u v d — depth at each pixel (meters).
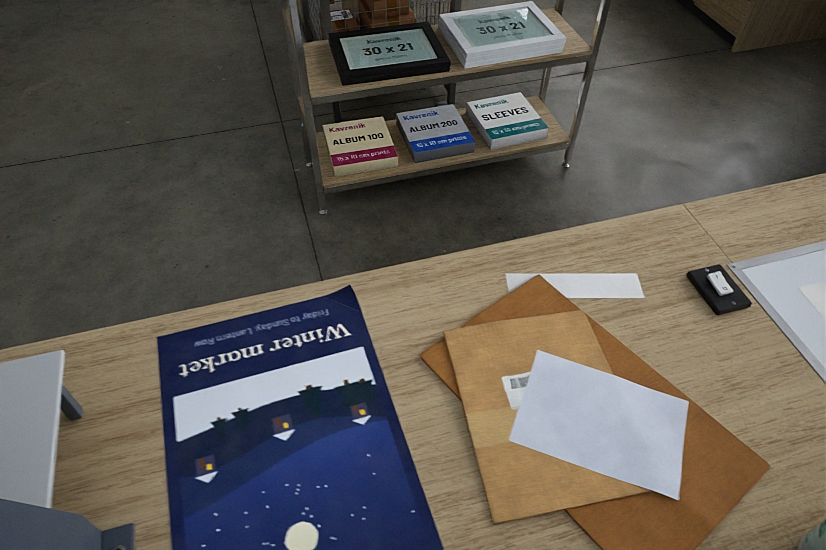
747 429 0.809
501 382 0.844
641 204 2.385
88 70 2.990
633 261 1.003
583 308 0.939
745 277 0.980
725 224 1.060
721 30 3.223
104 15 3.351
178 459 0.777
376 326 0.915
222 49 3.125
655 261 1.003
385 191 2.427
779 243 1.031
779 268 0.995
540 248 1.021
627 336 0.905
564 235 1.041
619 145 2.627
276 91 2.880
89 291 2.087
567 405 0.820
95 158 2.551
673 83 2.942
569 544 0.713
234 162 2.539
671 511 0.733
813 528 0.699
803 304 0.947
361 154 2.276
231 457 0.779
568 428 0.799
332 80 2.001
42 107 2.786
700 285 0.955
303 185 2.447
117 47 3.132
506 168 2.523
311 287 0.963
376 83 1.991
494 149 2.379
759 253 1.016
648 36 3.234
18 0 3.460
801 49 3.155
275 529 0.722
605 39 3.211
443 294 0.955
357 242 2.244
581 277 0.979
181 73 2.977
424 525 0.726
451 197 2.406
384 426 0.809
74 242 2.236
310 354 0.881
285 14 2.039
